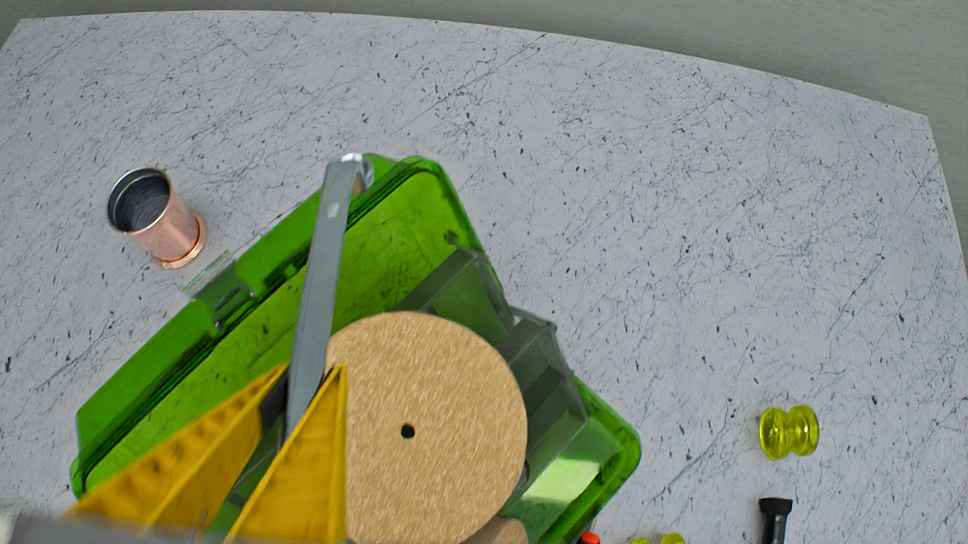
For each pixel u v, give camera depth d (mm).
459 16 919
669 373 599
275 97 723
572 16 889
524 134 707
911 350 612
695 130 720
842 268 652
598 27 904
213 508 120
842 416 581
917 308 634
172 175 676
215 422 137
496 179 682
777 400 589
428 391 350
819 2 759
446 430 345
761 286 639
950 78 823
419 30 771
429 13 919
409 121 711
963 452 562
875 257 659
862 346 613
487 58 753
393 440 339
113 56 756
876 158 720
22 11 918
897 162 720
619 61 760
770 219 674
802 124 734
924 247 668
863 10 748
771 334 617
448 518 331
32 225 646
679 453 567
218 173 678
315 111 715
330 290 192
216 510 121
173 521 100
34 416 554
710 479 557
